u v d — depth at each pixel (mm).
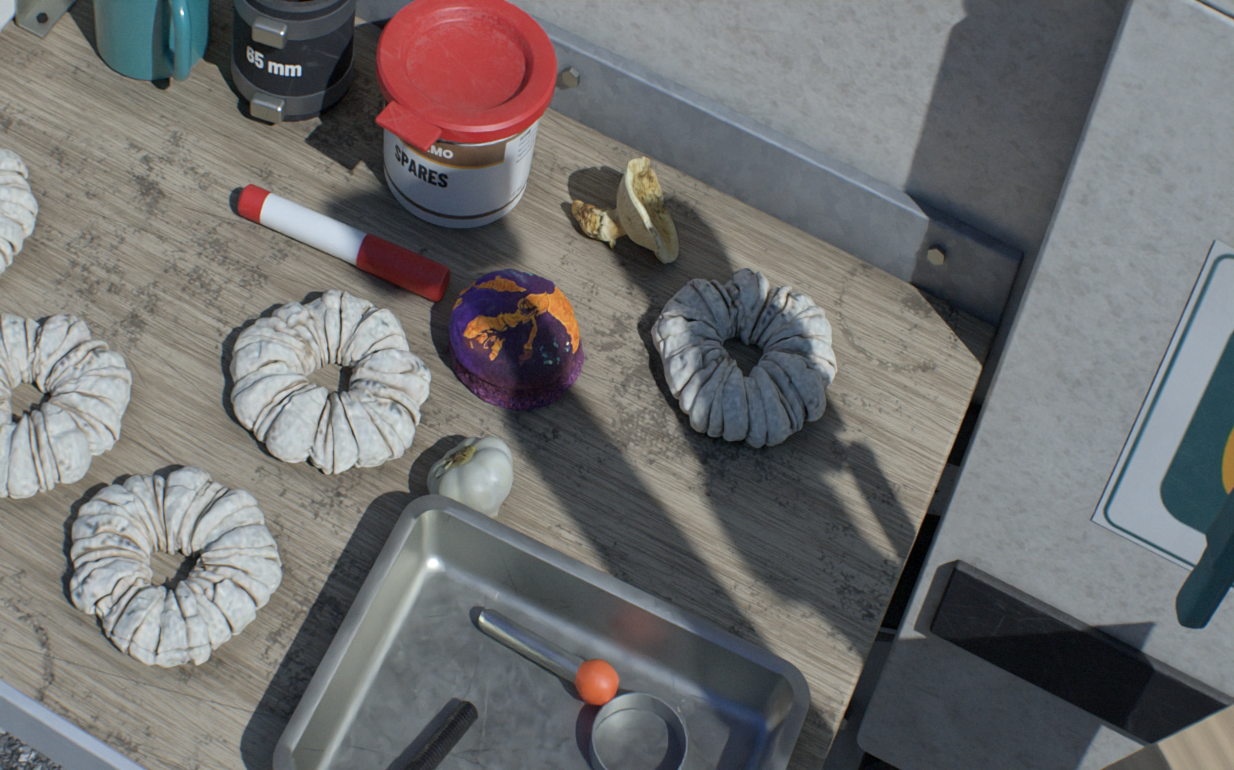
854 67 1231
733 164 1304
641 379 1223
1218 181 1098
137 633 1051
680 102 1291
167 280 1213
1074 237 1167
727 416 1190
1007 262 1255
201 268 1222
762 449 1206
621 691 1096
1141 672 1351
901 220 1272
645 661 1105
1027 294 1209
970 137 1225
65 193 1240
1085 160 1131
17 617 1068
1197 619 872
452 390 1198
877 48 1215
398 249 1228
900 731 1513
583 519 1159
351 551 1125
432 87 1225
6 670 1048
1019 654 1393
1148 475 1251
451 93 1224
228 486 1137
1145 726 1382
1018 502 1316
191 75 1312
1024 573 1353
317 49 1263
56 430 1109
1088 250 1168
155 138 1277
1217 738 1125
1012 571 1357
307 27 1246
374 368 1169
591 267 1267
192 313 1202
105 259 1216
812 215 1301
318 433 1142
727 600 1142
